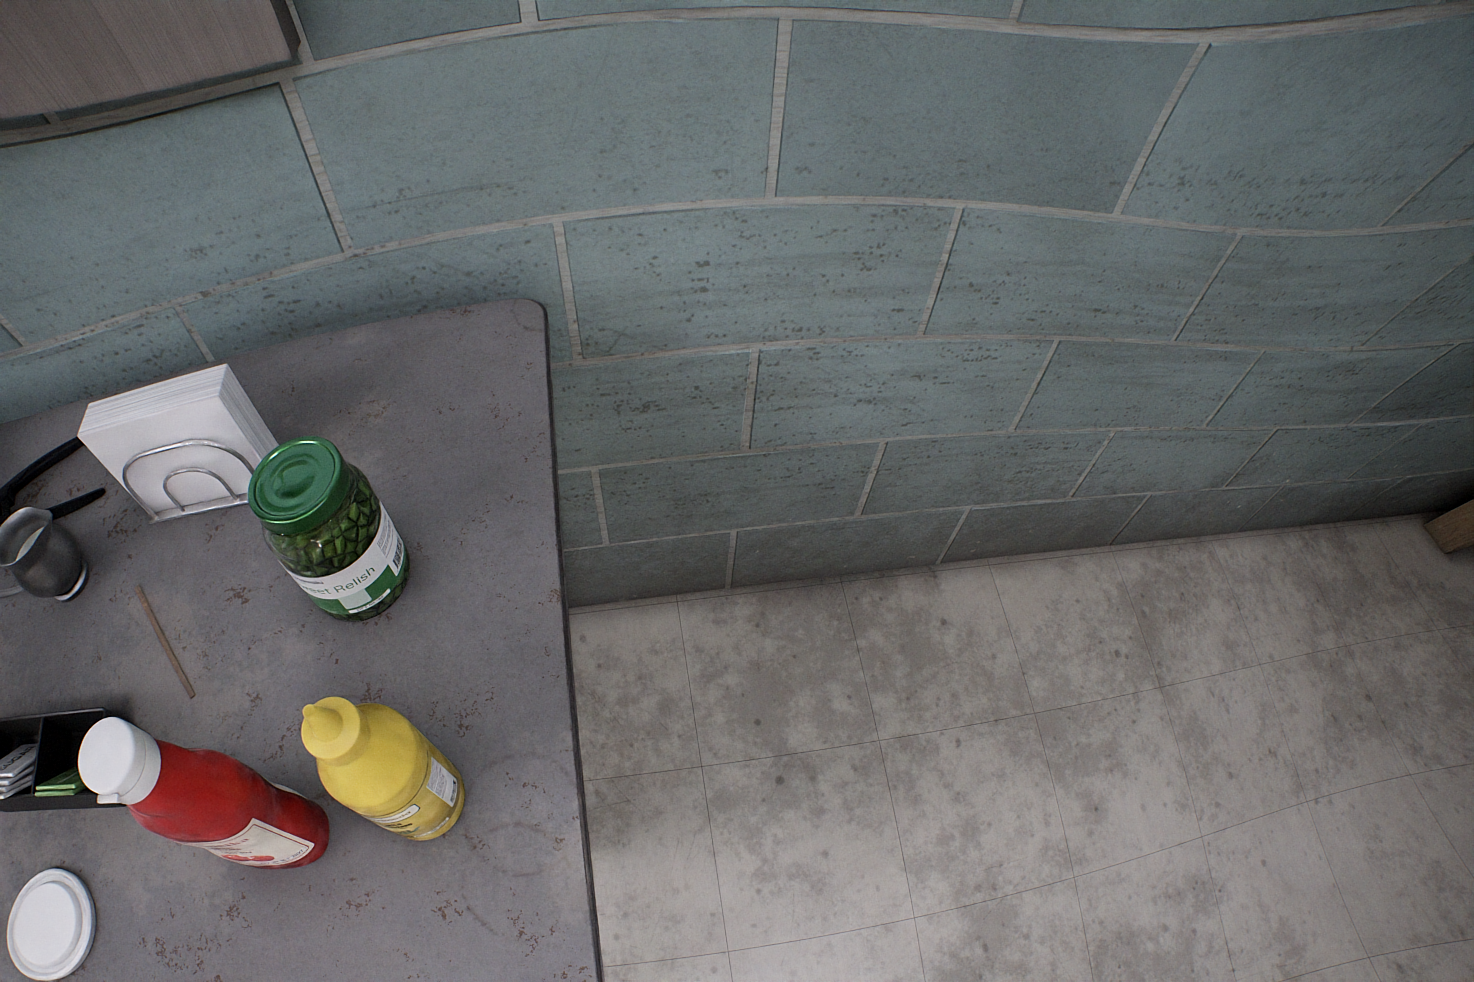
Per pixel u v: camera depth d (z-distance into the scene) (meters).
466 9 0.453
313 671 0.550
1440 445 1.170
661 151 0.603
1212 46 0.504
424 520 0.604
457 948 0.465
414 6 0.443
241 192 0.555
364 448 0.639
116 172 0.502
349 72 0.479
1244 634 1.337
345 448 0.640
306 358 0.693
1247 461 1.169
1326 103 0.557
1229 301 0.792
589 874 0.488
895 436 1.034
